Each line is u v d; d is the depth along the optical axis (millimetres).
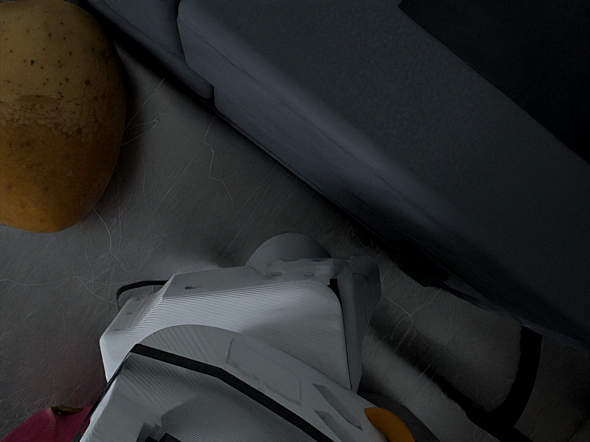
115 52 240
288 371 158
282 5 148
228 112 240
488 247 158
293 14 149
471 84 154
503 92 155
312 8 149
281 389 146
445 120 154
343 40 150
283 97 153
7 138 213
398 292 294
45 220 226
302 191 287
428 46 153
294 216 287
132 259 280
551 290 159
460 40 153
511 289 176
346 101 151
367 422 162
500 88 154
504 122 156
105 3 217
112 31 258
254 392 134
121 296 280
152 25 181
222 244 284
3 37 217
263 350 162
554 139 157
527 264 158
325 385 167
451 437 300
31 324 277
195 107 280
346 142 154
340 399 165
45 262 276
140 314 188
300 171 255
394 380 296
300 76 150
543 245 158
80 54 225
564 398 305
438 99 154
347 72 151
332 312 175
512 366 301
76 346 279
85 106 225
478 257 169
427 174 154
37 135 216
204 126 281
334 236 289
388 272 293
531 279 159
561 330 181
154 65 263
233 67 160
